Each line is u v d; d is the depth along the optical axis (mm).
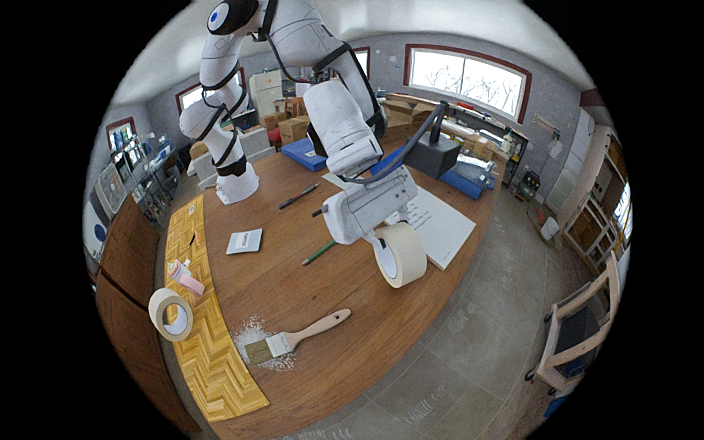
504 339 699
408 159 174
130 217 629
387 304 303
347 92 232
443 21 973
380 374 209
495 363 594
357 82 267
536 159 1634
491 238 1353
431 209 486
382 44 2416
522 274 1039
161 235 1283
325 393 181
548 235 1251
